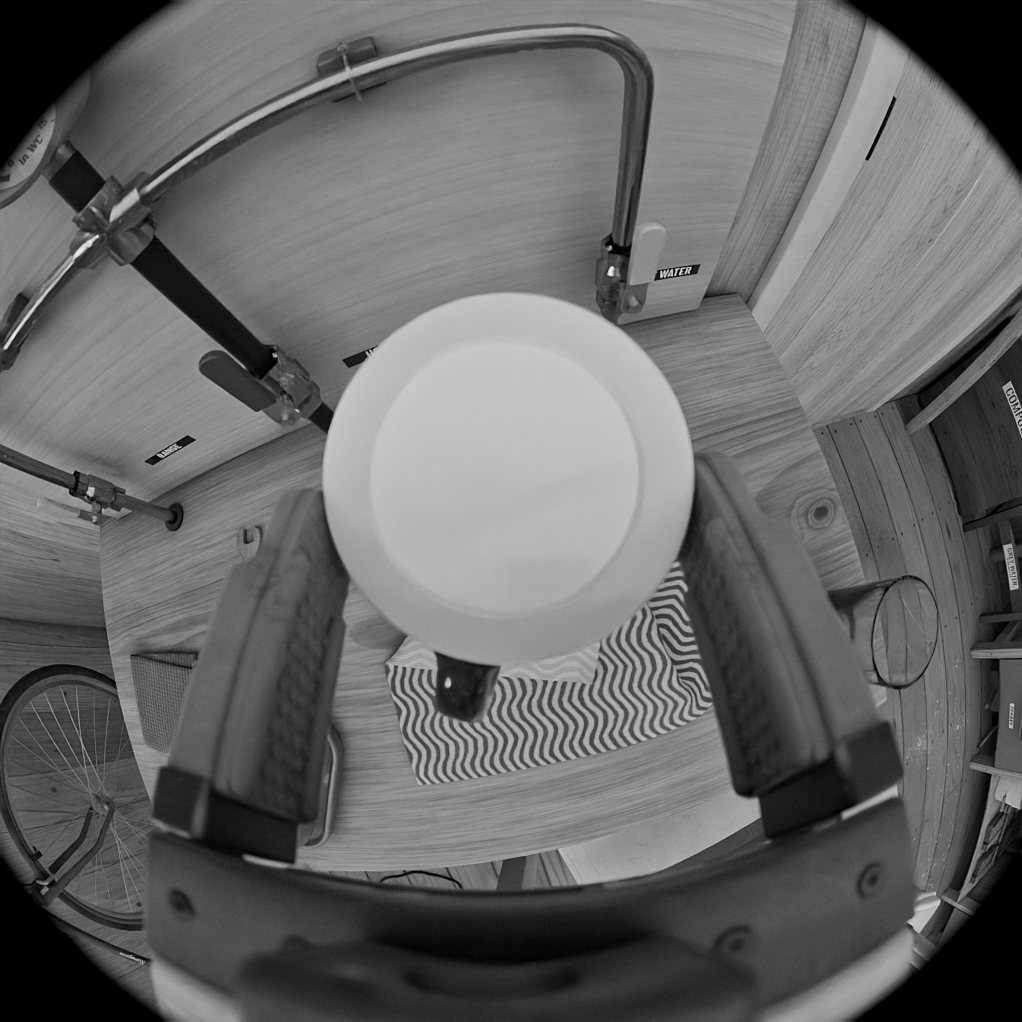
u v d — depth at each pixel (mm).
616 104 158
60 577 530
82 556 500
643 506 89
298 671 76
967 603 946
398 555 97
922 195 217
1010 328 472
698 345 381
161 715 342
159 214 134
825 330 537
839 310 478
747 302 431
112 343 193
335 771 312
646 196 234
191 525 395
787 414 358
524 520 93
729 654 74
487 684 105
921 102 90
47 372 170
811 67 115
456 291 292
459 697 105
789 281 375
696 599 91
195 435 336
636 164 168
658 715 311
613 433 91
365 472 95
